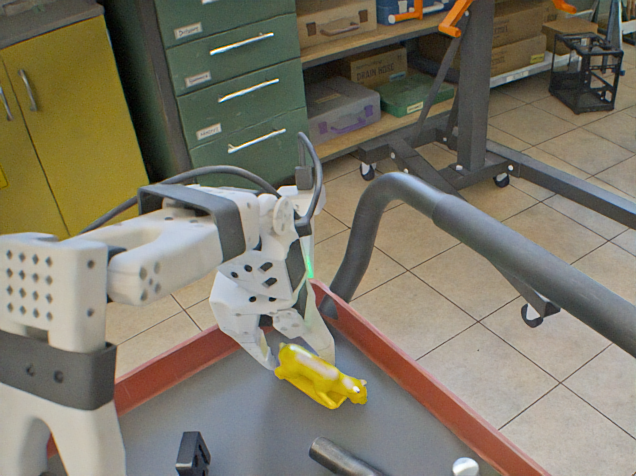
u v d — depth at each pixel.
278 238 0.398
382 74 2.492
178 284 0.291
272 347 0.545
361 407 0.502
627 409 1.544
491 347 1.681
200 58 1.616
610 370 1.632
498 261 0.427
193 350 0.514
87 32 1.530
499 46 2.512
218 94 1.722
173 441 0.474
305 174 0.460
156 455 0.464
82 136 1.701
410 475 0.459
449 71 2.623
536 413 1.531
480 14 1.649
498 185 2.229
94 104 1.670
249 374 0.523
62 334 0.239
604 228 2.074
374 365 0.533
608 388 1.590
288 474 0.457
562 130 2.569
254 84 1.784
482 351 1.670
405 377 0.514
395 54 2.470
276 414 0.495
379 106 2.268
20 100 1.507
